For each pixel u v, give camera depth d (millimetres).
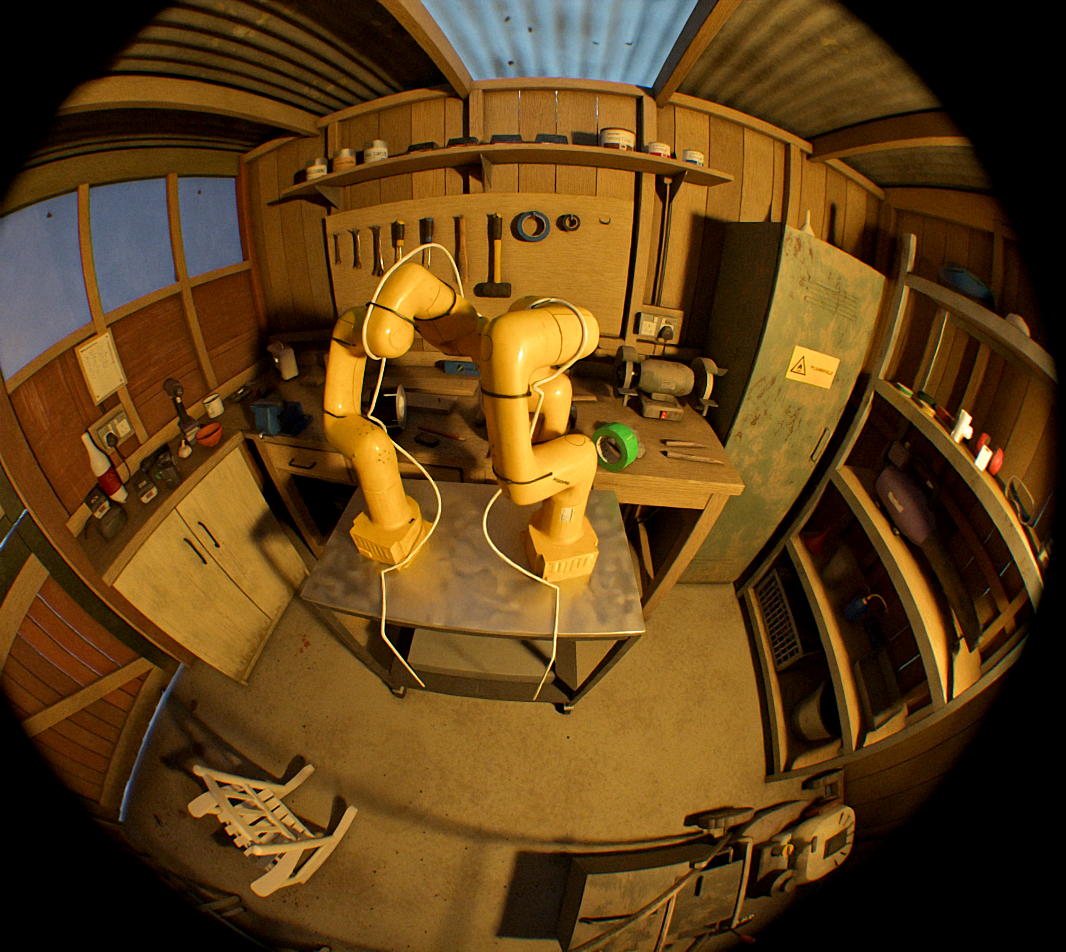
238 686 908
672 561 1043
